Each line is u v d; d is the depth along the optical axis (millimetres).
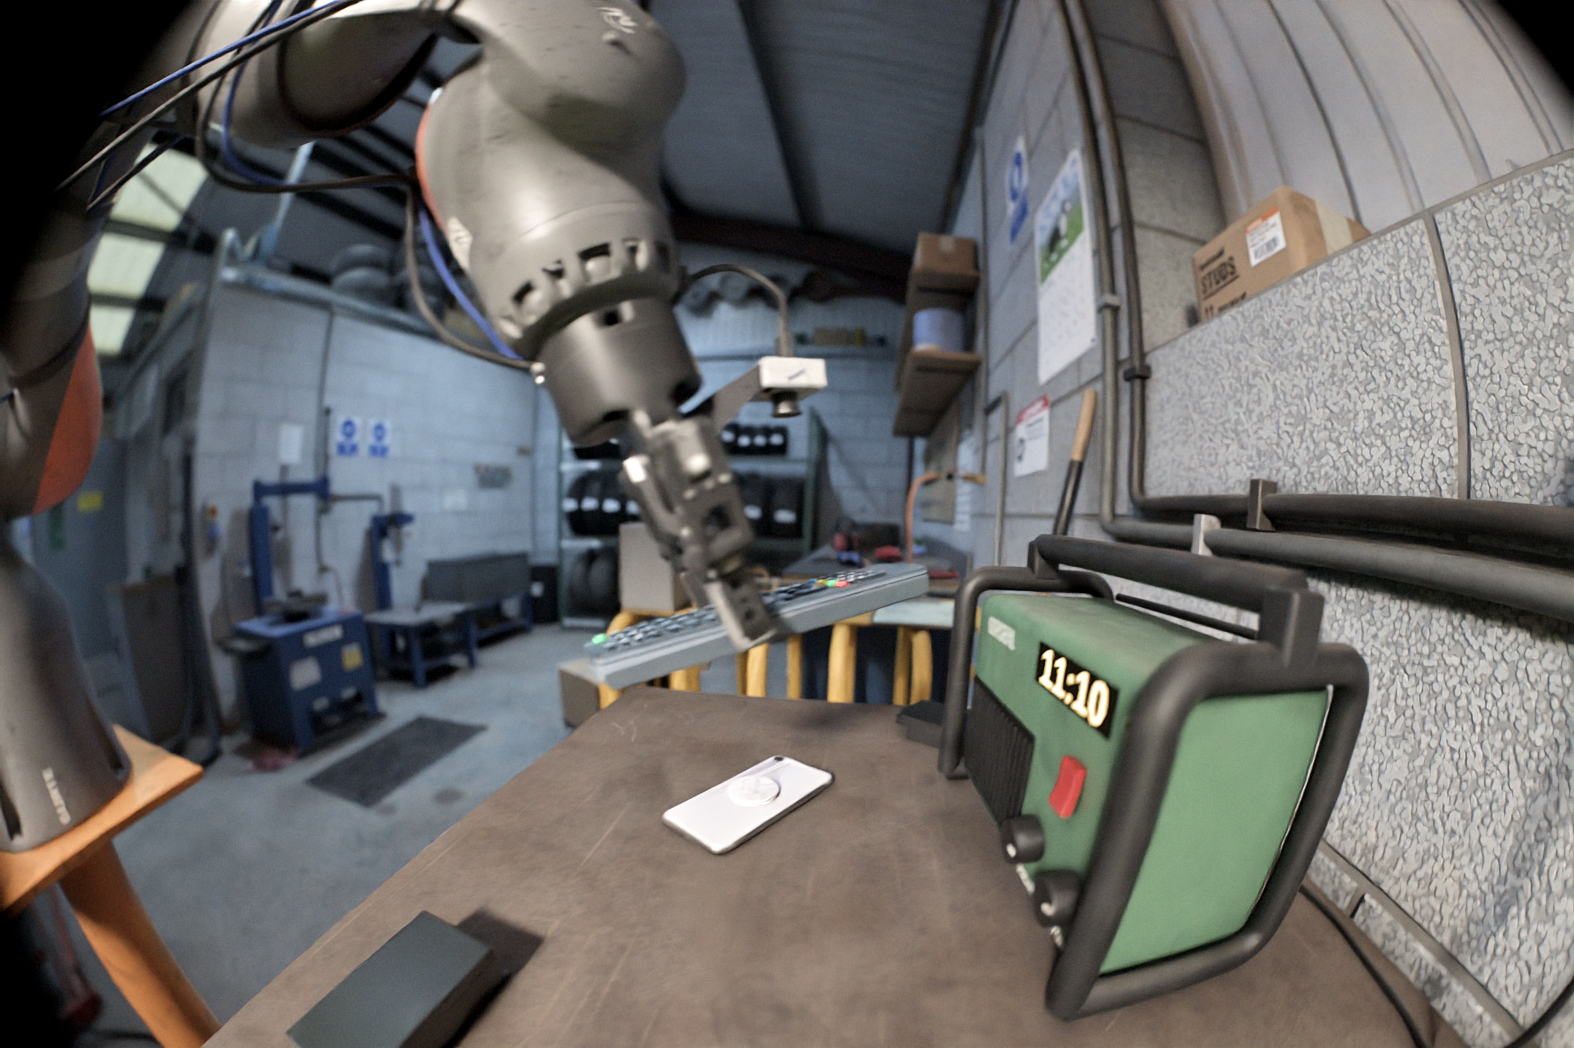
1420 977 120
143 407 1127
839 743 497
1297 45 200
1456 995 87
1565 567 76
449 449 3414
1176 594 498
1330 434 259
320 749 1649
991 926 253
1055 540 356
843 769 445
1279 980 169
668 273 200
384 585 2740
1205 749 166
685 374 209
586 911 243
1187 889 182
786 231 4031
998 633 344
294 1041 77
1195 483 457
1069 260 741
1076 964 170
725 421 239
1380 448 211
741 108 2459
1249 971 183
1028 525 1076
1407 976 130
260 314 1350
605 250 170
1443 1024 82
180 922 442
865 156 2833
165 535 1242
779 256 4188
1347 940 173
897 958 232
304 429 1945
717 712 559
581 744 450
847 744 496
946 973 220
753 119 2579
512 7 76
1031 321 1005
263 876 819
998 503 1284
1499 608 123
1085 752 218
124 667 954
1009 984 210
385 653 2819
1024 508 1107
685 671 994
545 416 4574
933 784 421
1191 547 469
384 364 2512
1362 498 223
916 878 299
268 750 1390
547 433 4608
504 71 96
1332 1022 127
